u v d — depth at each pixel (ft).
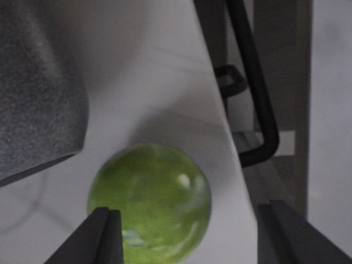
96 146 1.115
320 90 1.228
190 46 1.057
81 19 1.053
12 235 1.173
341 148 1.259
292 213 0.361
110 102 1.091
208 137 1.100
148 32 1.054
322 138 1.255
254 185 2.448
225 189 1.126
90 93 1.089
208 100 1.081
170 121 1.095
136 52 1.064
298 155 1.391
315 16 1.188
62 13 1.052
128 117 1.097
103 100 1.091
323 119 1.244
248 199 1.132
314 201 1.294
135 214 0.940
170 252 0.965
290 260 0.308
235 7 1.315
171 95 1.082
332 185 1.282
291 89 3.698
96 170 1.128
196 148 1.107
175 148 1.010
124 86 1.082
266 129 1.387
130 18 1.049
